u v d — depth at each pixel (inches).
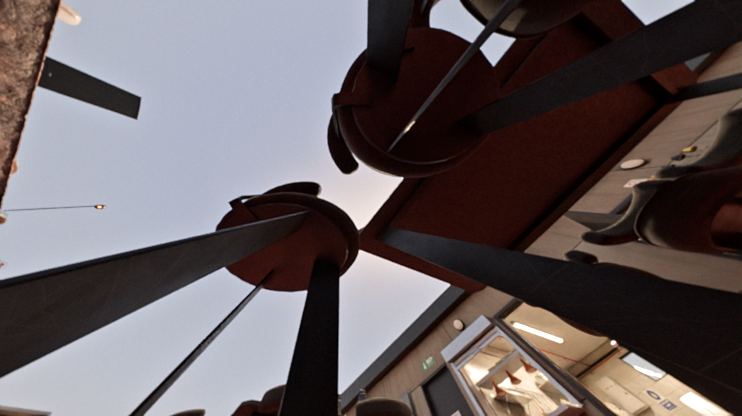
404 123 13.36
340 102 12.47
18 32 20.58
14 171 28.50
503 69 24.02
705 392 16.01
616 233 29.97
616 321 4.82
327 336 8.54
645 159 83.09
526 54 23.72
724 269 51.74
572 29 23.30
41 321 1.99
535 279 7.01
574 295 5.81
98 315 2.59
